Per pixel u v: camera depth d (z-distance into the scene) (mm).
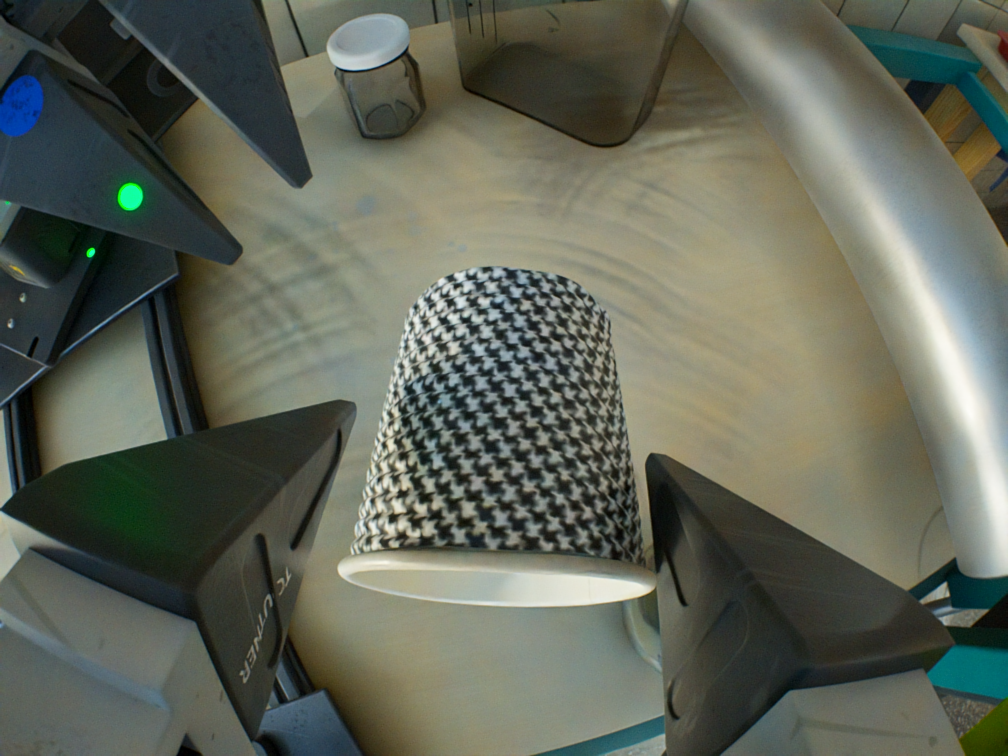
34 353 244
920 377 196
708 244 297
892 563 233
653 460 95
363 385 272
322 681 222
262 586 55
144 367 277
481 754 210
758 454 256
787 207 308
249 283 294
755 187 313
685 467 93
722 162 319
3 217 203
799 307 284
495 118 332
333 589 238
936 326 181
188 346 281
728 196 310
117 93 137
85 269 262
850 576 56
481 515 76
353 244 300
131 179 69
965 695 182
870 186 200
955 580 250
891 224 194
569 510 78
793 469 253
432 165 319
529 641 229
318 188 316
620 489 88
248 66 70
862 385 267
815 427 260
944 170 177
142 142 78
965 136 901
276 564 58
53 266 250
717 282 289
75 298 258
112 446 261
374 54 251
